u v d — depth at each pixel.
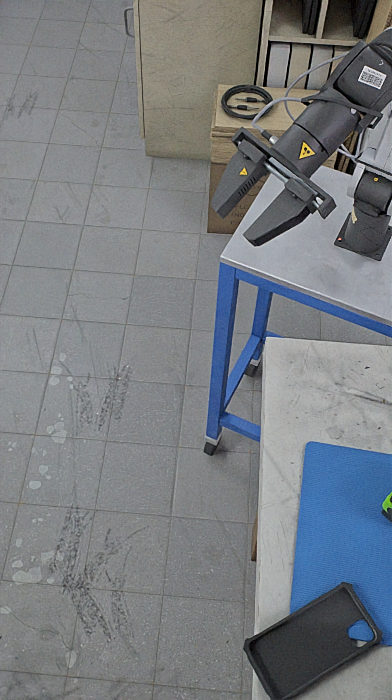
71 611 1.674
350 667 0.876
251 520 1.809
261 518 0.982
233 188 0.812
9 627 1.650
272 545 0.960
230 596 1.701
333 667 0.862
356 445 1.048
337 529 0.970
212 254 2.313
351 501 0.994
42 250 2.308
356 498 0.996
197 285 2.239
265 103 2.049
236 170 0.816
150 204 2.436
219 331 1.435
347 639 0.888
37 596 1.691
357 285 1.219
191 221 2.395
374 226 1.202
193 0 2.069
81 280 2.240
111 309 2.178
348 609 0.907
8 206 2.416
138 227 2.374
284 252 1.258
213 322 2.159
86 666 1.607
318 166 0.795
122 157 2.567
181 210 2.423
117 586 1.708
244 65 2.234
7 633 1.643
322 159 0.790
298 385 1.104
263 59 2.040
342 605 0.910
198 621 1.667
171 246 2.329
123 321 2.154
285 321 2.167
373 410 1.082
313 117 0.774
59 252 2.304
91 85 2.799
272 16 2.034
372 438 1.055
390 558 0.949
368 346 1.149
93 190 2.468
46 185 2.477
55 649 1.626
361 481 1.011
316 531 0.968
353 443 1.049
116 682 1.589
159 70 2.274
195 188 2.485
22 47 2.932
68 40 2.966
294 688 0.857
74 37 2.979
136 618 1.668
